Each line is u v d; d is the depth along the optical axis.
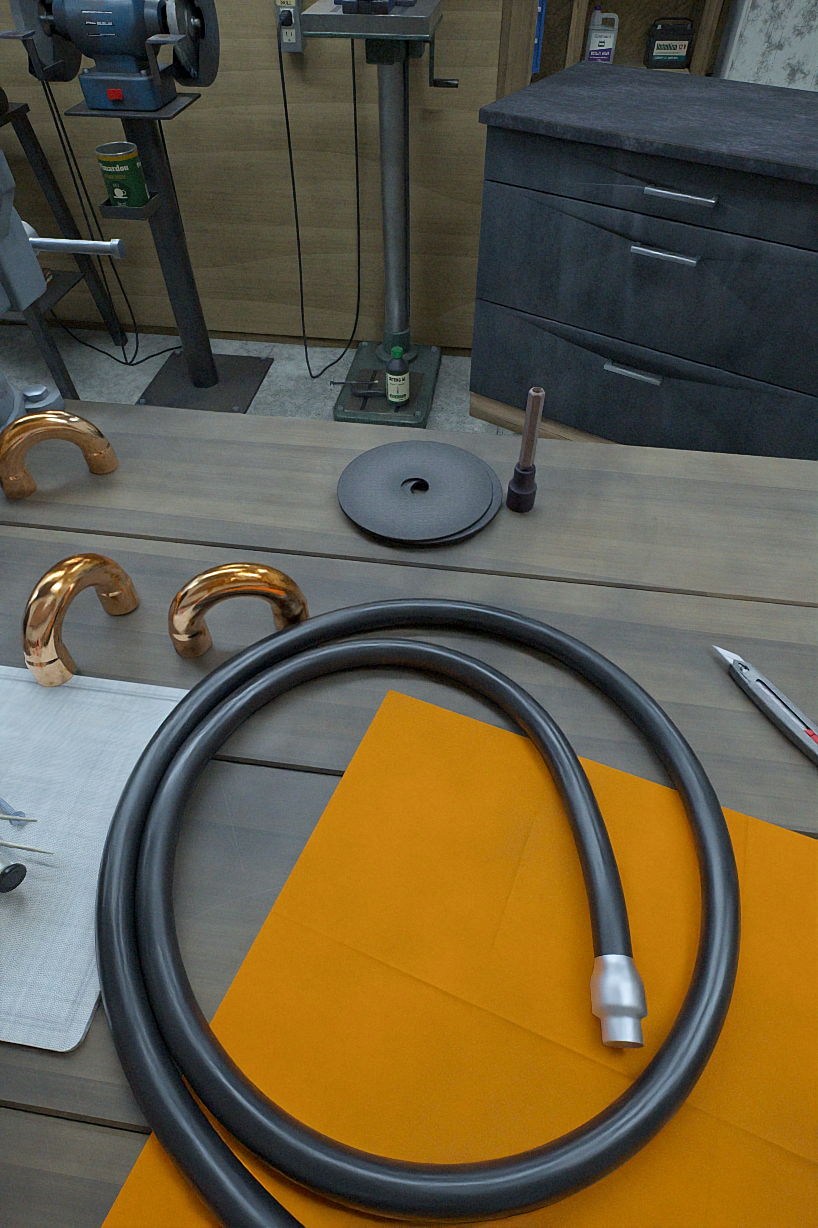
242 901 0.348
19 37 1.555
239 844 0.367
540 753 0.394
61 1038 0.306
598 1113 0.291
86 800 0.380
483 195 1.736
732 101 1.613
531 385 2.018
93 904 0.343
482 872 0.357
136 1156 0.282
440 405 2.284
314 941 0.335
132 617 0.472
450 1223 0.261
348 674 0.440
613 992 0.300
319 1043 0.308
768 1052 0.305
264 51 1.882
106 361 2.473
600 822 0.356
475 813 0.378
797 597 0.482
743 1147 0.283
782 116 1.532
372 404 2.192
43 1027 0.308
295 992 0.321
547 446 0.598
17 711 0.417
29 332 2.613
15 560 0.508
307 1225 0.268
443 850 0.365
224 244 2.294
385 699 0.427
